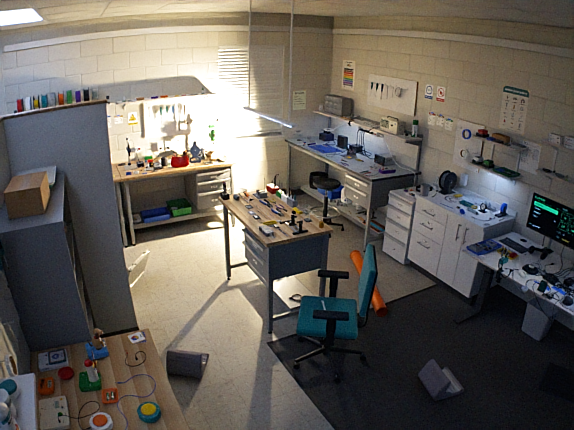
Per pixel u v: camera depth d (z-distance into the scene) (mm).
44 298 1941
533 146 3415
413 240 4395
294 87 5828
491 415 2583
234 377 2990
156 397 1826
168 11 4383
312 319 2998
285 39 5482
